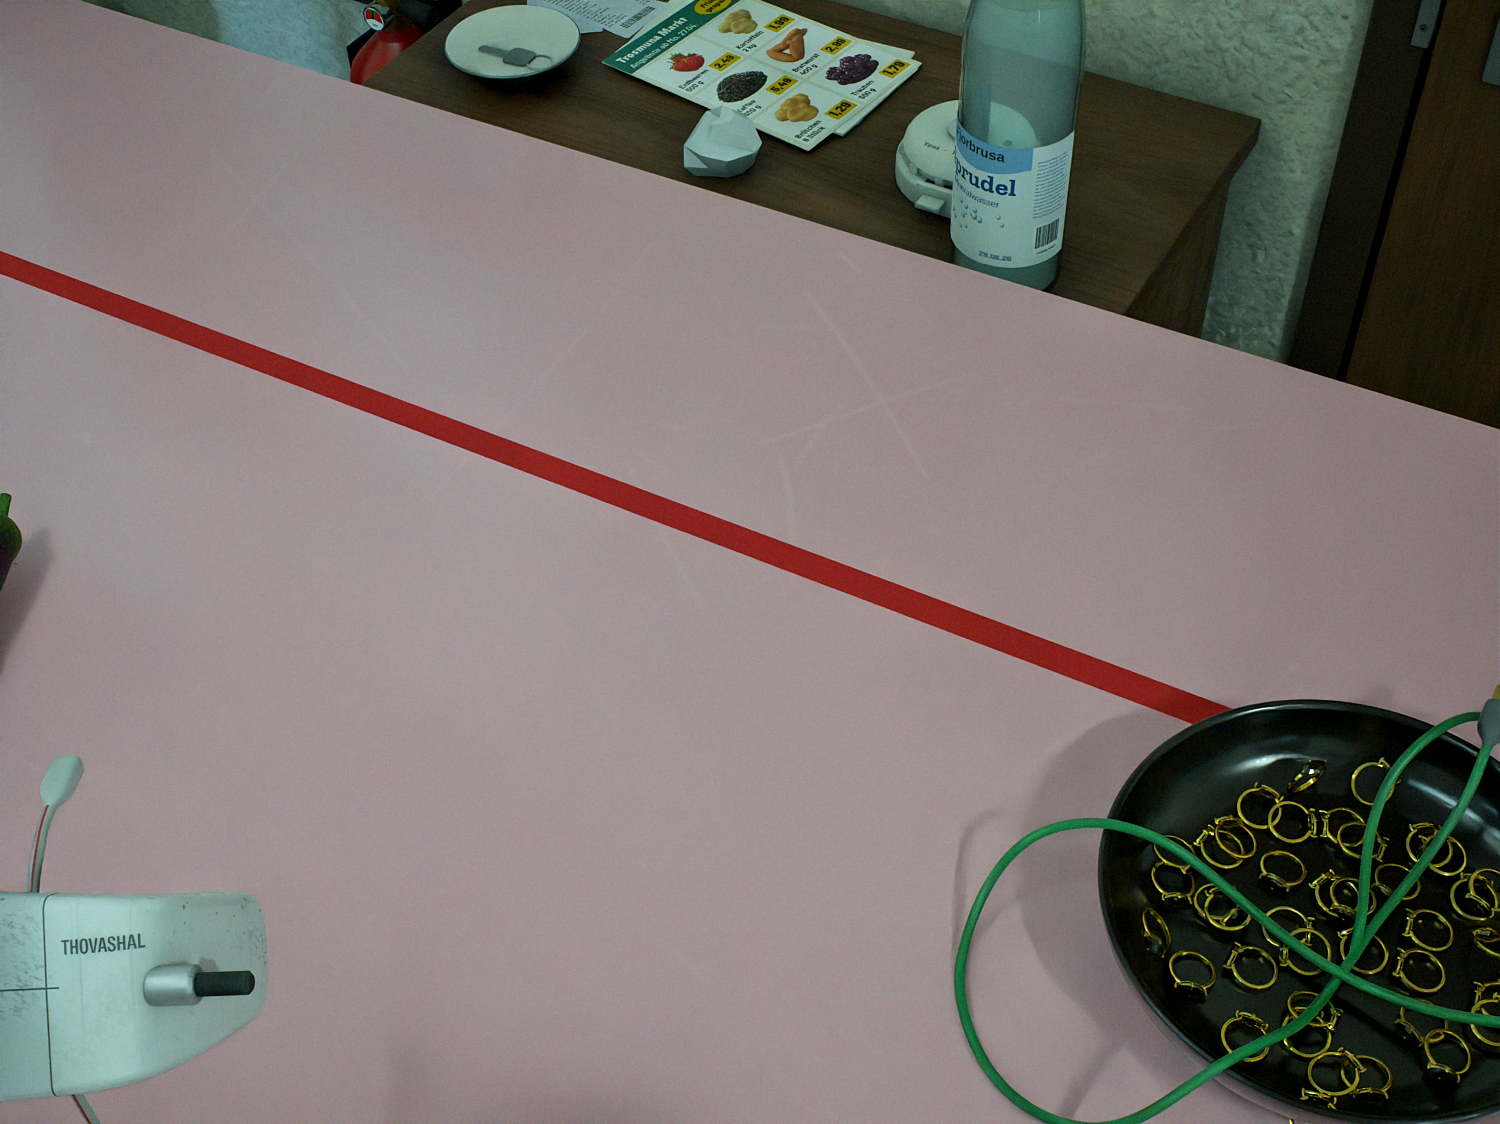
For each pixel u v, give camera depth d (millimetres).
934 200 1324
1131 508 993
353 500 1020
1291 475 1006
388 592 972
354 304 1137
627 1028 793
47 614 970
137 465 1045
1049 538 980
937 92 1445
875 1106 765
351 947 826
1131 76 1458
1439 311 1430
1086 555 971
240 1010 537
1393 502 989
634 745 897
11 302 1151
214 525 1010
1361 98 1354
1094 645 929
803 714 906
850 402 1059
